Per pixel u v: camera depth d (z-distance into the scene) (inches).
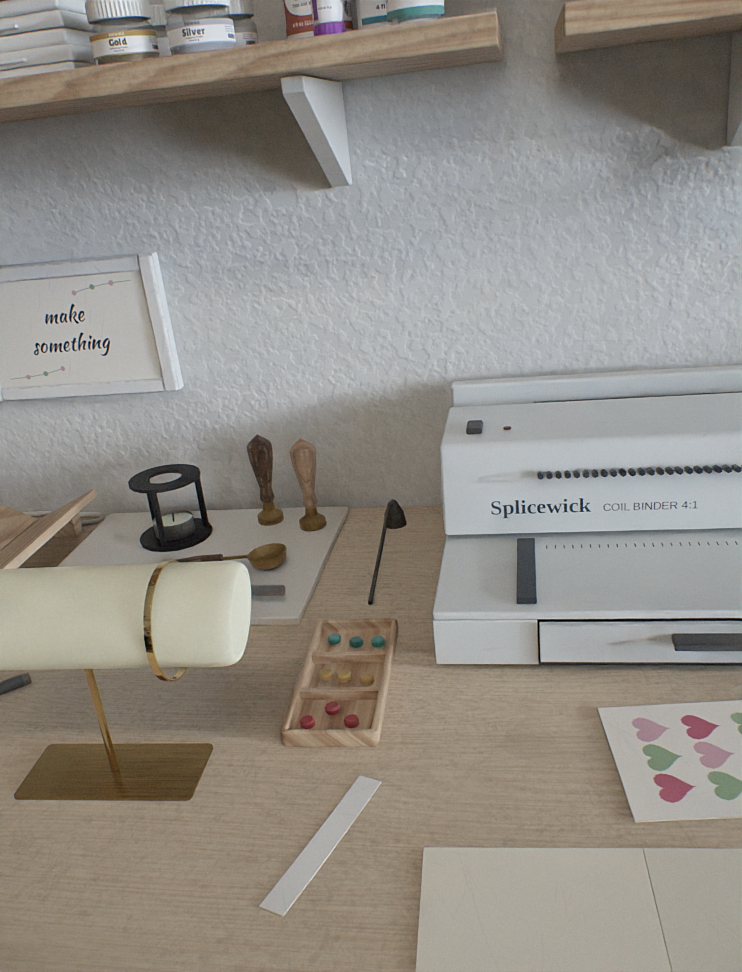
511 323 30.73
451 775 19.48
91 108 28.07
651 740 19.74
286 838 18.23
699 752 19.23
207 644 17.59
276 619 26.21
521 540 25.40
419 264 30.41
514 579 23.71
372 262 30.64
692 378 28.45
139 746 21.45
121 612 17.99
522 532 25.76
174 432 34.54
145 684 24.11
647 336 30.17
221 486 35.17
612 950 14.96
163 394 33.95
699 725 20.05
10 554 29.85
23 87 23.64
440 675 23.06
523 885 16.42
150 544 31.68
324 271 31.04
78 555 31.83
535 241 29.50
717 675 21.83
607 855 16.87
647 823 17.59
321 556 29.69
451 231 29.80
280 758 20.62
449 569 24.63
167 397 33.98
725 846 16.85
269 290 31.63
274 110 29.15
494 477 25.32
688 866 16.43
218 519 33.58
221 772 20.38
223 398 33.62
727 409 25.90
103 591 18.32
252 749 21.04
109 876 17.77
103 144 30.49
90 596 18.29
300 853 17.81
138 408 34.37
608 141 27.93
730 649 20.79
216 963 15.60
